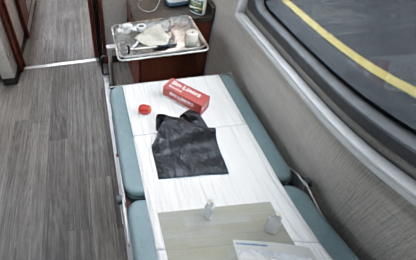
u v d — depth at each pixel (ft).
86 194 6.667
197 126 4.280
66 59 10.395
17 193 6.874
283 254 3.210
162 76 7.253
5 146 7.899
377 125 2.912
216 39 6.273
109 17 8.901
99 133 7.855
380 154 2.982
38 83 9.613
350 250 3.279
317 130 3.623
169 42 5.479
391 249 3.212
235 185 3.789
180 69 7.140
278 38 4.100
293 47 3.829
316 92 3.552
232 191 3.734
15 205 6.667
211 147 4.189
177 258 3.257
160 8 6.692
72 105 8.714
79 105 8.682
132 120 4.727
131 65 8.618
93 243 5.907
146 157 4.215
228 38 5.707
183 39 5.498
